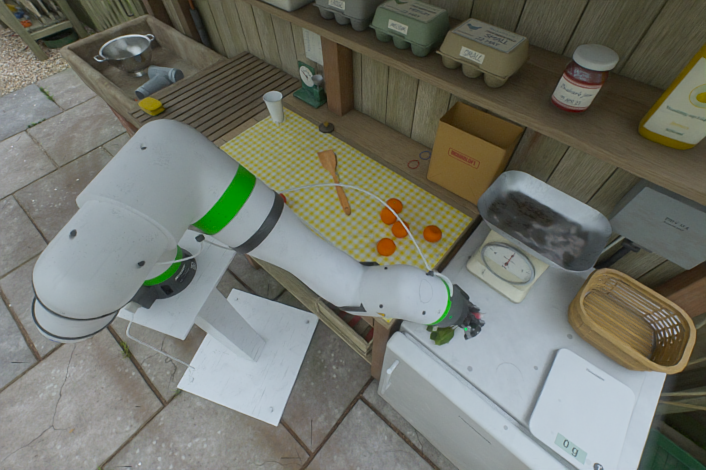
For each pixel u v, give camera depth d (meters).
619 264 0.961
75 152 2.459
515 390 0.754
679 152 0.546
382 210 0.955
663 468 1.132
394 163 1.127
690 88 0.485
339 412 1.479
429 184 1.071
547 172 0.927
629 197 0.766
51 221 2.100
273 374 1.559
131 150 0.424
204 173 0.465
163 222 0.413
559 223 0.762
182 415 1.479
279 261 0.581
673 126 0.527
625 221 0.773
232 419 1.468
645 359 0.704
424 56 0.724
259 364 1.585
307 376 1.566
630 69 0.660
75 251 0.354
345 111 1.271
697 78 0.473
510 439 0.705
